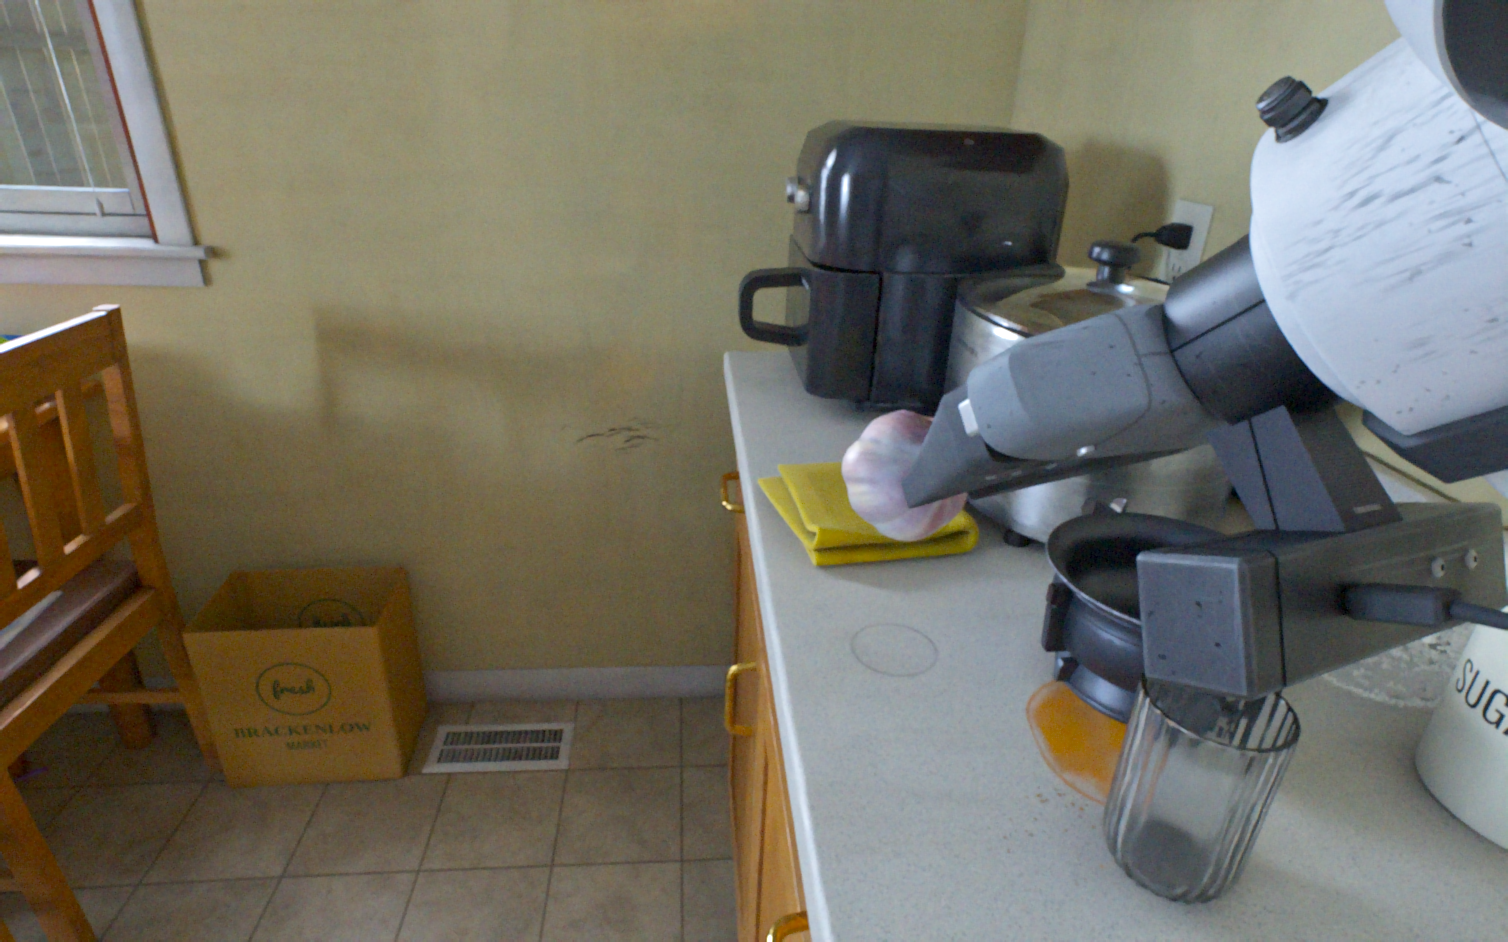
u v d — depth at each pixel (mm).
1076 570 582
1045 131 1302
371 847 1502
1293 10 776
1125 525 580
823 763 476
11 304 1437
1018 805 452
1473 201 149
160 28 1284
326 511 1646
